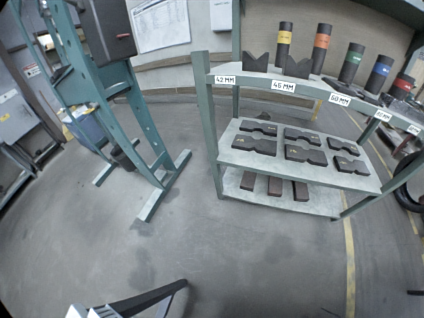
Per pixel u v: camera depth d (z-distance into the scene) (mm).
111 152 871
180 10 1087
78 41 180
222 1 885
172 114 2005
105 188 981
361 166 510
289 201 815
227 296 498
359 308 301
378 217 708
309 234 735
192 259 652
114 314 92
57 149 1506
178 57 1631
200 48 1499
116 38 240
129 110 2364
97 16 150
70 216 702
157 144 817
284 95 1676
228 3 895
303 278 535
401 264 376
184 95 2201
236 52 546
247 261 648
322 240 689
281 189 832
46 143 1298
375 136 1621
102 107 389
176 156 1299
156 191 927
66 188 913
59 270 351
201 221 840
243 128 740
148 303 220
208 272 600
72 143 1611
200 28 1272
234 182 939
